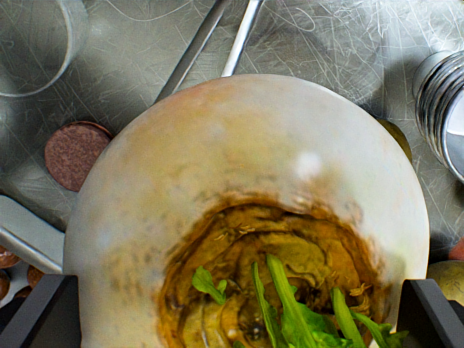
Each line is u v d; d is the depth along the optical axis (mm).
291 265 106
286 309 95
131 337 105
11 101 404
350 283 113
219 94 117
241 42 377
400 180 124
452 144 343
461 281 406
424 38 403
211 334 105
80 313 108
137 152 109
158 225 102
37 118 409
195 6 389
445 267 424
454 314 102
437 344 95
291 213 109
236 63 382
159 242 102
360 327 117
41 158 418
